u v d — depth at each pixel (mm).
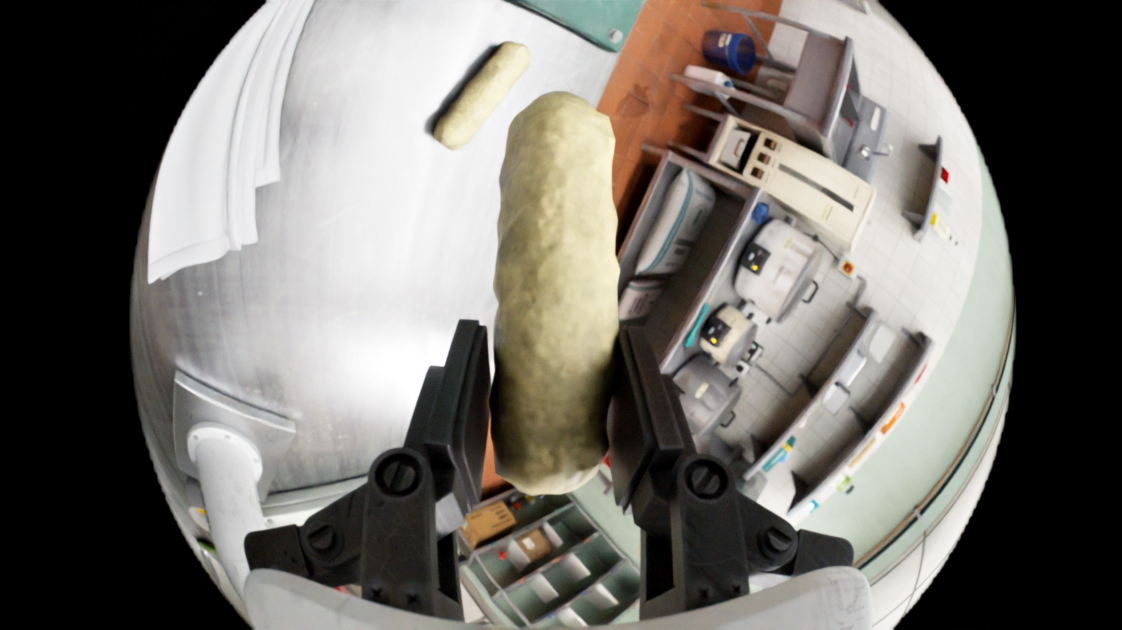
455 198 295
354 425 365
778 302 1366
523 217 80
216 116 69
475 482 71
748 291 1497
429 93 216
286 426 275
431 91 216
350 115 186
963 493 537
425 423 68
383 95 193
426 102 220
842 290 1490
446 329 383
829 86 880
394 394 384
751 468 1660
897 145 1041
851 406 1470
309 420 311
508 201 86
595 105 321
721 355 1626
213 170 90
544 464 78
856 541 1312
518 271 82
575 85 290
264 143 128
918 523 927
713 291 1484
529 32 225
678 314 2270
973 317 782
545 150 79
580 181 82
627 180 1741
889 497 1195
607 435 89
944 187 834
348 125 190
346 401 338
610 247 89
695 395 1721
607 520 2898
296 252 218
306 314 253
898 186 1118
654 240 1754
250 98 95
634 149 1627
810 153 1187
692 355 1868
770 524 53
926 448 1037
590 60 279
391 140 222
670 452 61
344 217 234
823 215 1205
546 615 2088
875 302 1346
